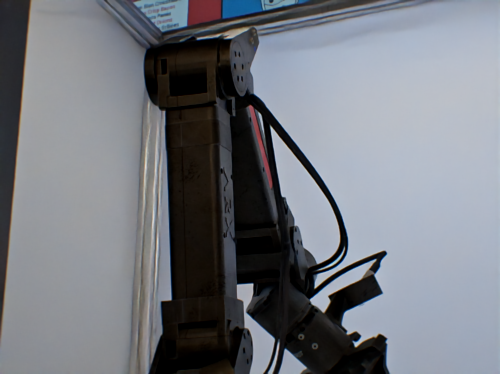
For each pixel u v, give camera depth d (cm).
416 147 225.1
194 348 128.9
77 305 215.6
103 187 228.6
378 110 230.3
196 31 248.0
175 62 134.3
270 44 243.6
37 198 209.5
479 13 229.4
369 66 234.1
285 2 303.6
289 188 231.6
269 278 153.7
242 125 143.5
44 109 215.1
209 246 130.8
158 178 241.3
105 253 226.0
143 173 240.6
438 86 227.5
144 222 237.5
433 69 229.0
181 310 129.8
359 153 228.8
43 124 214.2
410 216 221.1
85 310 217.6
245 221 149.9
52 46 220.1
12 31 50.8
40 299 206.2
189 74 133.9
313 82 237.3
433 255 217.1
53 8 222.1
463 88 225.6
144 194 239.1
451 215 218.3
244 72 137.4
